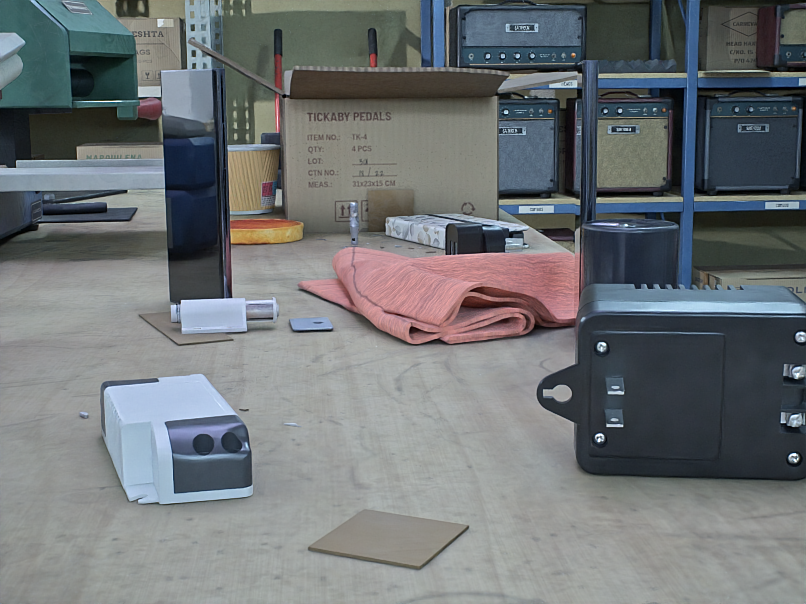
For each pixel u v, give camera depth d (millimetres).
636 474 467
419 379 631
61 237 1270
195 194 825
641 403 461
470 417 557
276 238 1199
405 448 509
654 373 457
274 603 356
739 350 451
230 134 4498
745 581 369
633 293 481
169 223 858
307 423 549
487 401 585
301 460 494
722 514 427
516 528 415
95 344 726
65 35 1607
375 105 1274
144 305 858
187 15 3816
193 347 715
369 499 446
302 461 493
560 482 463
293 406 579
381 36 4482
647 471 467
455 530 410
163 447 440
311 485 462
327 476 473
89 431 539
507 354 688
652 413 461
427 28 4441
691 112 4115
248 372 650
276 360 678
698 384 456
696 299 467
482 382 623
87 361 680
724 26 4360
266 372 650
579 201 689
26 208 1287
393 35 4485
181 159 834
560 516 426
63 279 982
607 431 465
